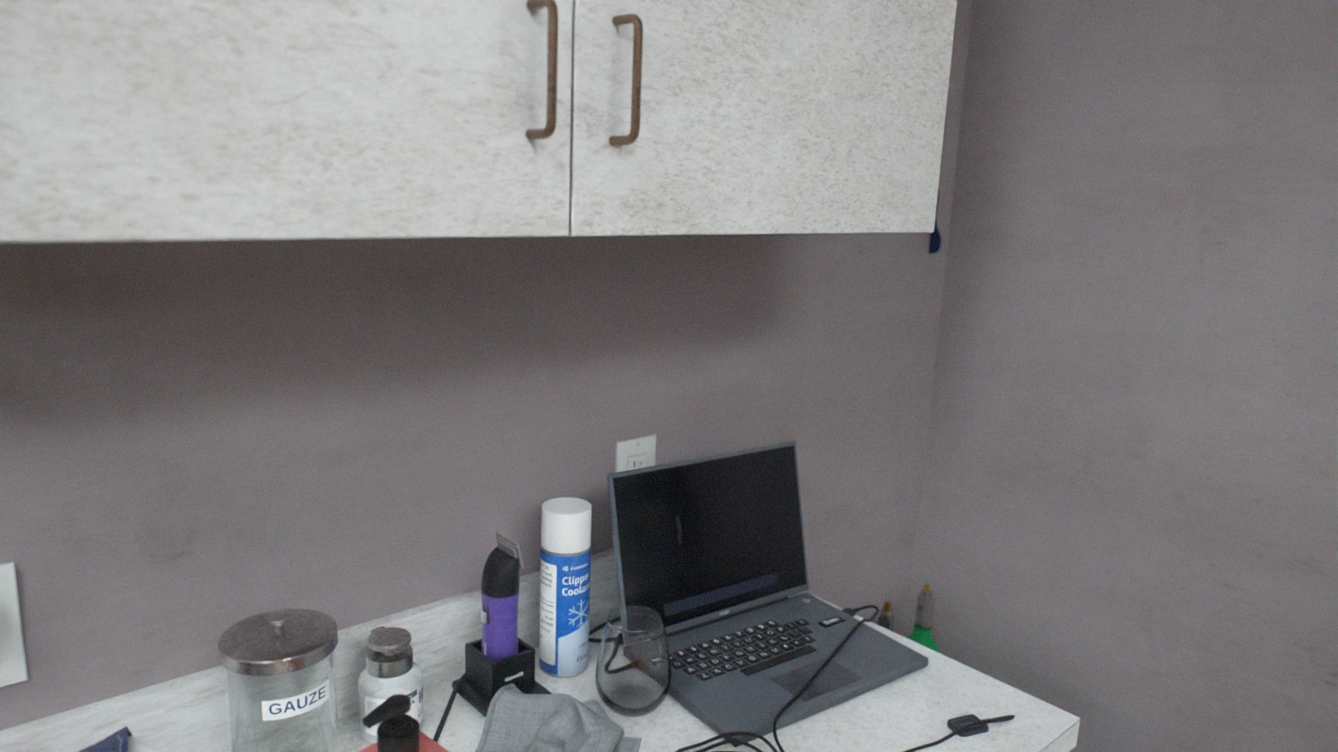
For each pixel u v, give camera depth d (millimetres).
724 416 1389
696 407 1345
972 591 1754
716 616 1259
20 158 507
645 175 805
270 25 580
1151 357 1462
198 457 894
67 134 520
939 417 1766
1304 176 1283
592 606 1255
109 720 867
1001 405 1666
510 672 1055
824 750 1009
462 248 1043
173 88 551
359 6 615
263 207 597
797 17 895
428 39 651
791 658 1169
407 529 1062
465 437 1092
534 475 1170
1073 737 1089
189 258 856
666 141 814
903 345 1677
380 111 637
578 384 1191
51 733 836
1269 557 1368
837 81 952
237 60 571
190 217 570
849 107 973
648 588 1196
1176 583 1472
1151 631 1509
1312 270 1288
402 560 1065
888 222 1057
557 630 1120
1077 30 1493
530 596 1179
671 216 834
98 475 839
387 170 648
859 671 1147
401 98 646
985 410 1691
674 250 1259
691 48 813
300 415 954
